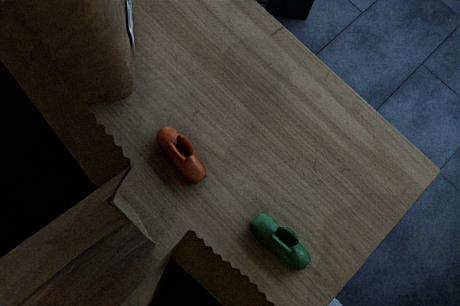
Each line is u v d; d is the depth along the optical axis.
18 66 0.190
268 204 0.424
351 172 0.445
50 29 0.309
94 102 0.438
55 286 0.243
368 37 1.589
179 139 0.398
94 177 0.181
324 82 0.476
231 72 0.467
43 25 0.303
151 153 0.428
